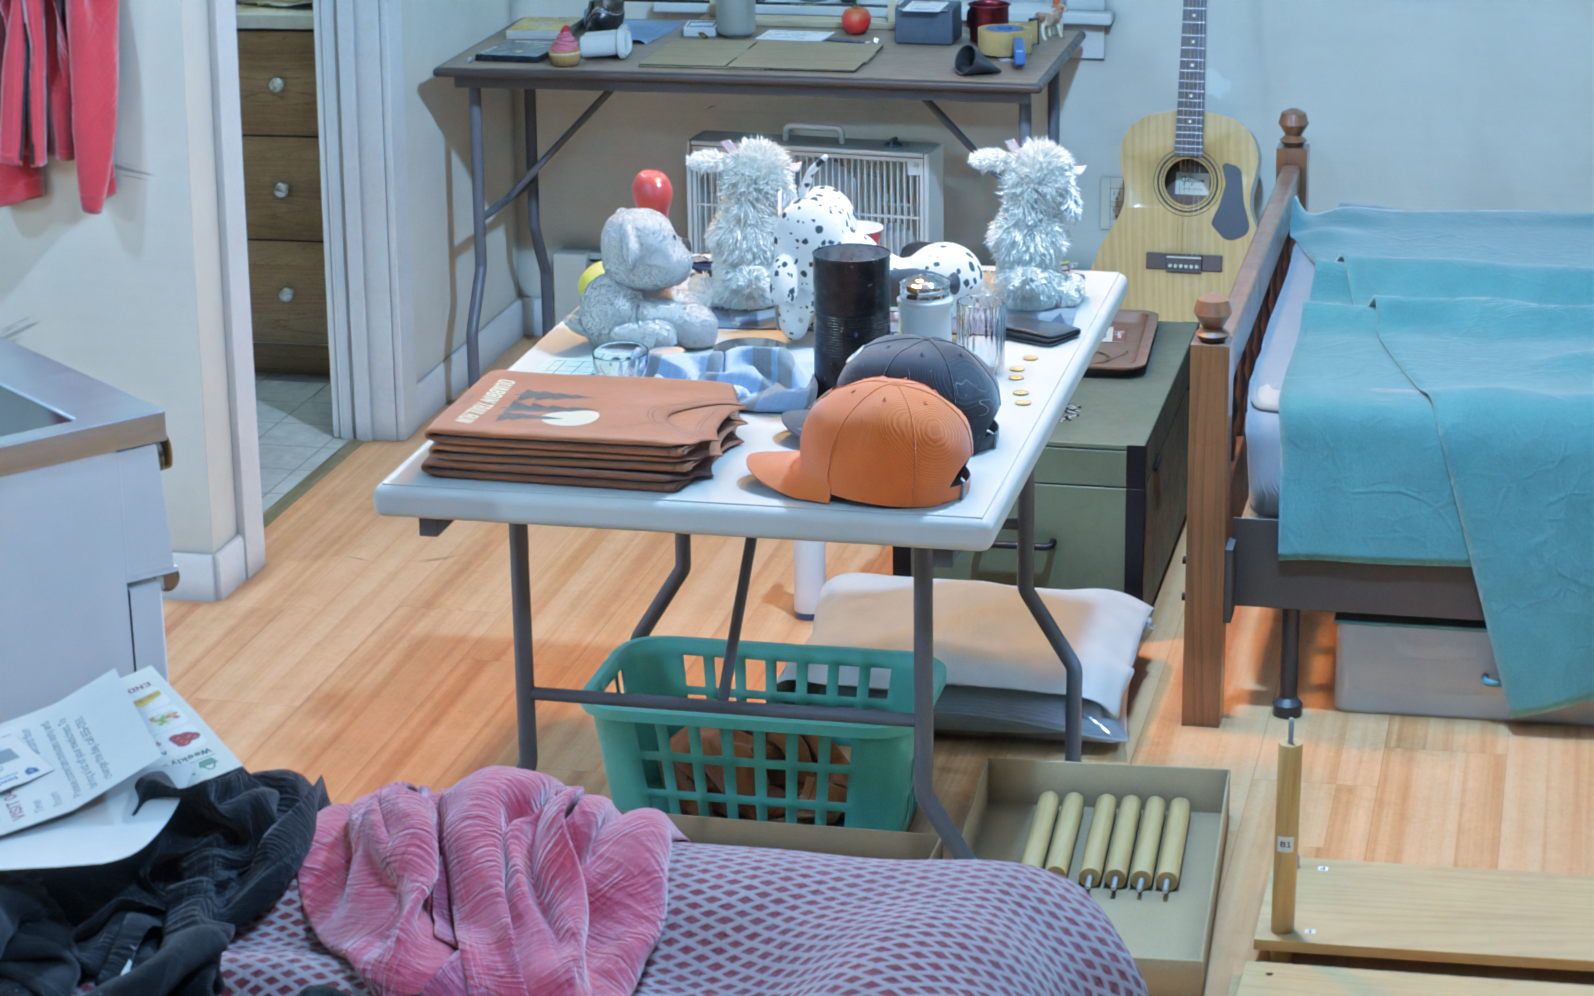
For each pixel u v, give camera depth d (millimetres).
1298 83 7123
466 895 2911
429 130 6962
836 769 4843
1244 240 6948
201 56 5756
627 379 4354
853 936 2875
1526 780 5131
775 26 7165
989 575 5748
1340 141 7142
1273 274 6181
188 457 5905
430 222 7006
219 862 3014
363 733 5372
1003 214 4882
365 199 6736
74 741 3154
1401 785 5123
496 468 4153
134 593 3890
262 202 7183
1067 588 5726
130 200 5779
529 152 7297
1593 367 5358
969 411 4222
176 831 3071
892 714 4321
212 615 5902
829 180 7038
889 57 6809
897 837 4777
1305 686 5526
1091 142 7258
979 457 4233
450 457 4164
